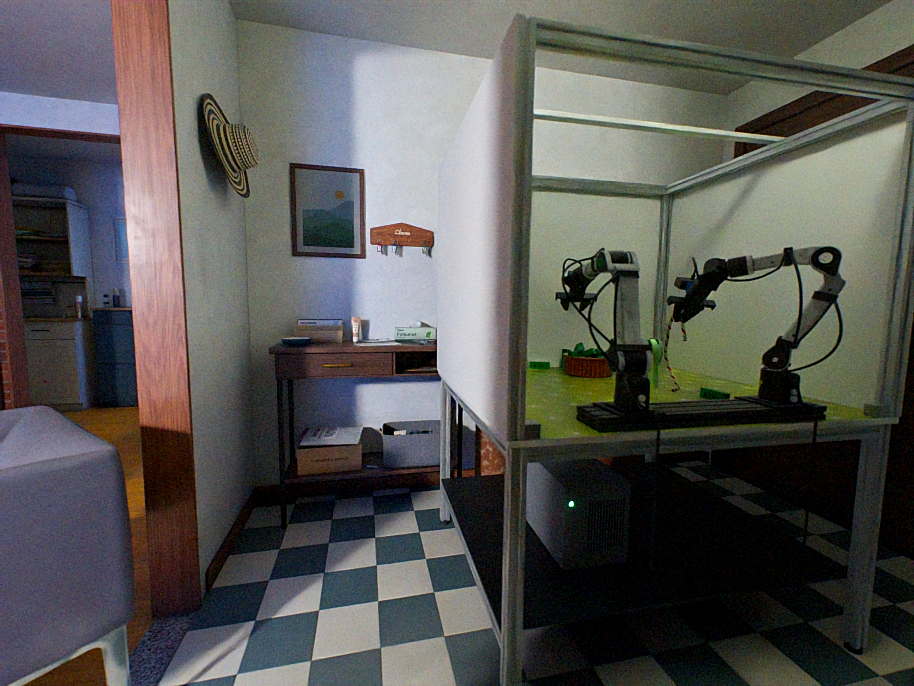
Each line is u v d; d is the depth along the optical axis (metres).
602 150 2.433
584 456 0.993
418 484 2.359
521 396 0.932
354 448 1.999
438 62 2.169
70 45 2.165
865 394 1.265
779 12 1.861
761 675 1.183
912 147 1.129
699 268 1.894
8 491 0.796
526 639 1.296
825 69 1.017
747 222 1.652
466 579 1.572
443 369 1.751
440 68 2.175
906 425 1.755
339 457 1.982
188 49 1.398
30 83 2.554
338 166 2.106
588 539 1.282
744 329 1.669
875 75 1.050
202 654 1.231
